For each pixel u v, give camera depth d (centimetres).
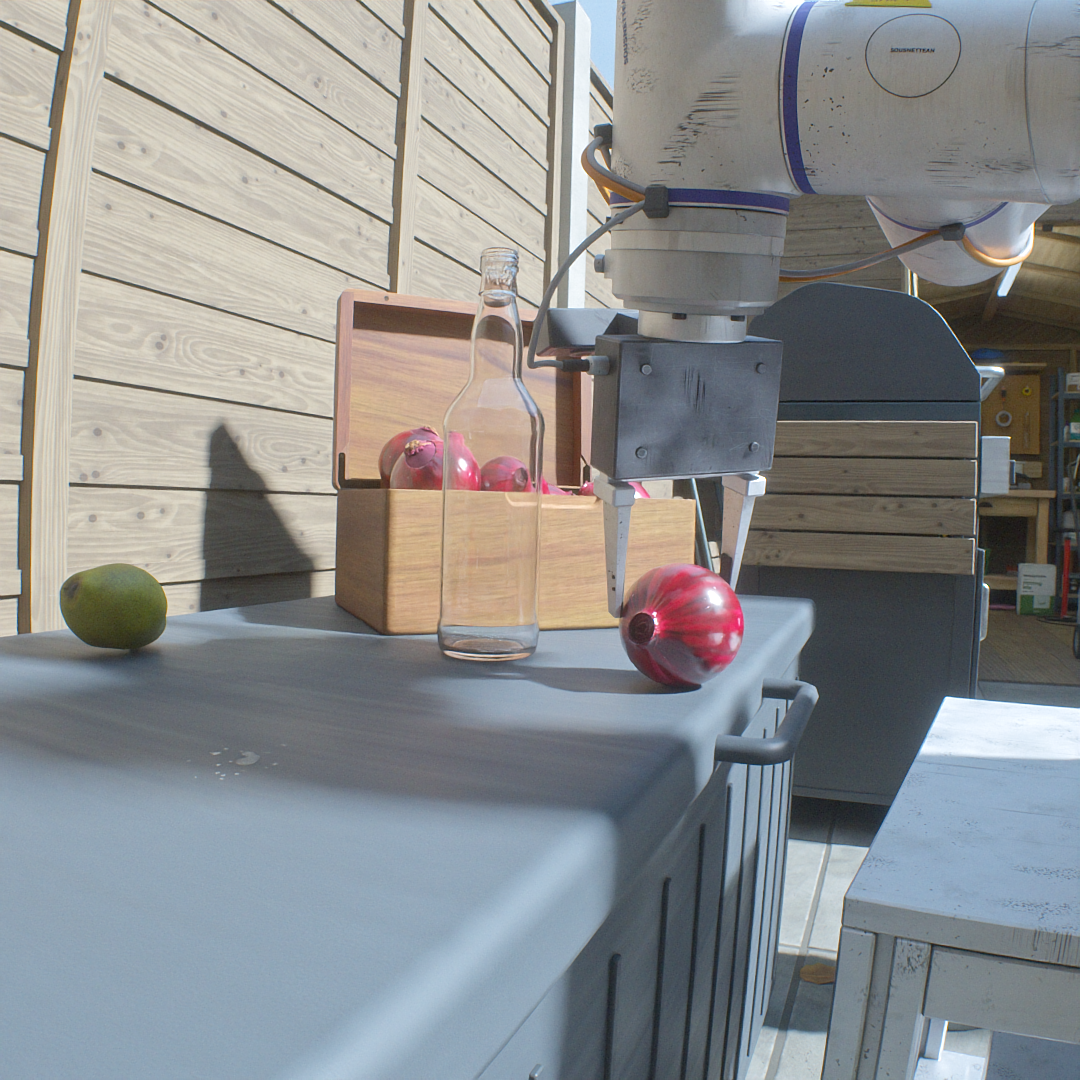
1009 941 31.1
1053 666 353.9
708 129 40.5
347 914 21.2
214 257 93.3
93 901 20.4
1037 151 33.5
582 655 62.3
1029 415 611.8
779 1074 89.2
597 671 56.4
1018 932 30.9
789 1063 91.3
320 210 110.9
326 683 49.6
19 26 66.6
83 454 78.3
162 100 83.6
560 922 24.9
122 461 82.8
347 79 114.3
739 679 55.8
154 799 28.5
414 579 68.8
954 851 39.0
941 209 41.1
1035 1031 30.3
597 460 49.4
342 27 112.1
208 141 91.1
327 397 114.1
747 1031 82.9
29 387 71.6
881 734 161.0
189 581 92.1
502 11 158.7
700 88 39.8
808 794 166.0
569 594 74.5
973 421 154.7
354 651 60.7
